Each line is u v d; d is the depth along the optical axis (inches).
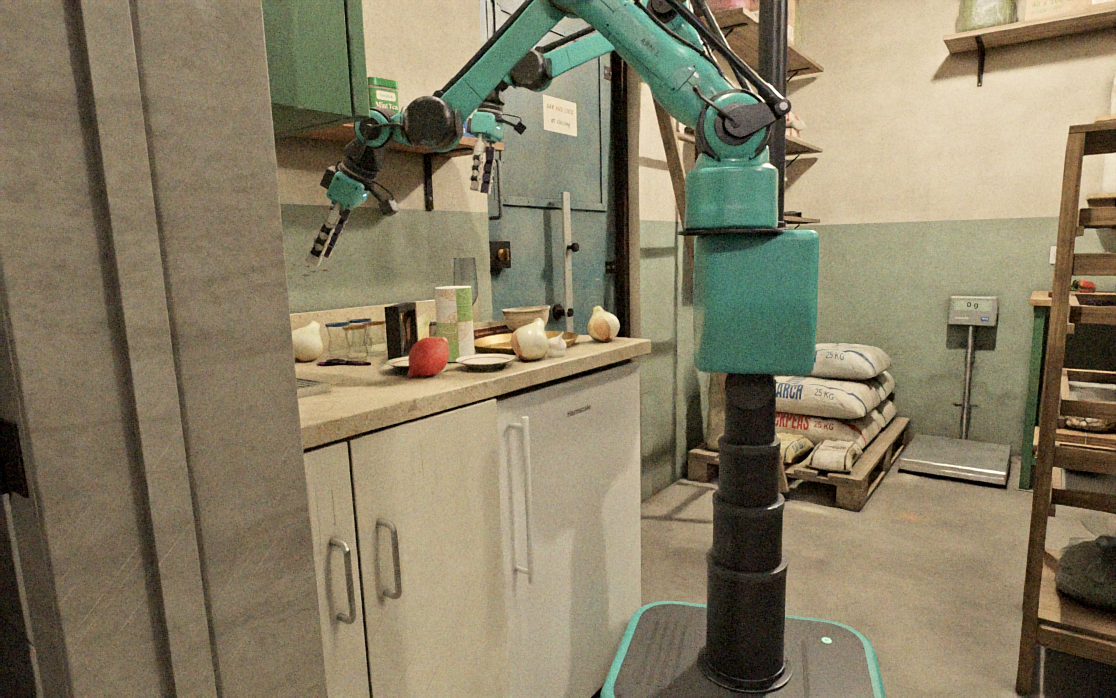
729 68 133.34
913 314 145.49
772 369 45.23
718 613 53.14
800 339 43.29
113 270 13.78
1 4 12.08
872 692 51.82
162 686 15.35
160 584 14.87
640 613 64.13
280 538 17.50
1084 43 121.91
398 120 43.45
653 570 92.68
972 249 137.17
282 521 17.51
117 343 14.04
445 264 75.04
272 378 16.97
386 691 41.98
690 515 111.47
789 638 59.30
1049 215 128.87
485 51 45.59
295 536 17.86
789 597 84.55
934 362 144.56
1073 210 57.22
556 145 95.45
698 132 41.08
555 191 96.11
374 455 39.80
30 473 13.34
